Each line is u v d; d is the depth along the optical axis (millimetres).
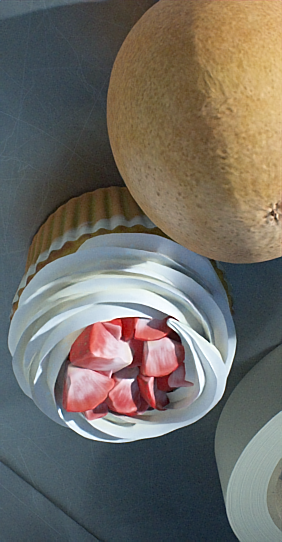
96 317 242
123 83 207
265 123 187
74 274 240
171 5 208
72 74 249
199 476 355
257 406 312
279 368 312
